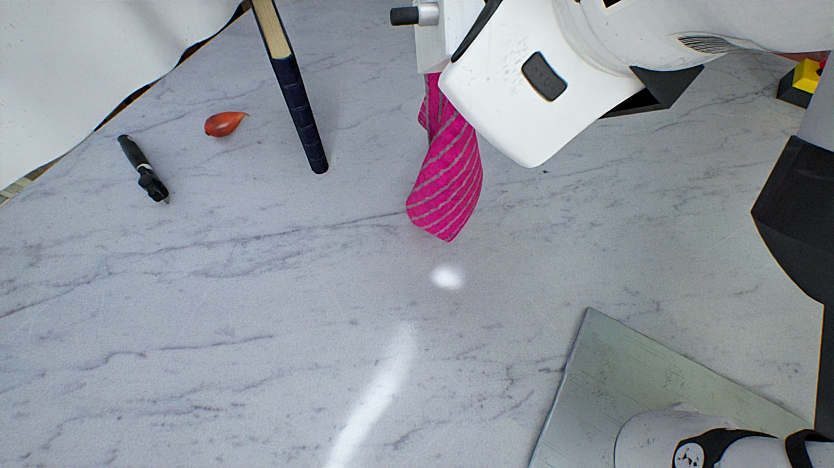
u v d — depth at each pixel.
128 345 0.509
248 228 0.591
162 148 0.658
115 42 0.641
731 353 0.518
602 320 0.525
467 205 0.526
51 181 0.624
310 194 0.621
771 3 0.075
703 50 0.109
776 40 0.084
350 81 0.739
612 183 0.641
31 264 0.558
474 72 0.143
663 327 0.533
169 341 0.512
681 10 0.095
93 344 0.509
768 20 0.079
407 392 0.489
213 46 0.777
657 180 0.646
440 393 0.489
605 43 0.122
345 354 0.509
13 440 0.457
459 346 0.516
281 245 0.579
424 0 0.211
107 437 0.460
